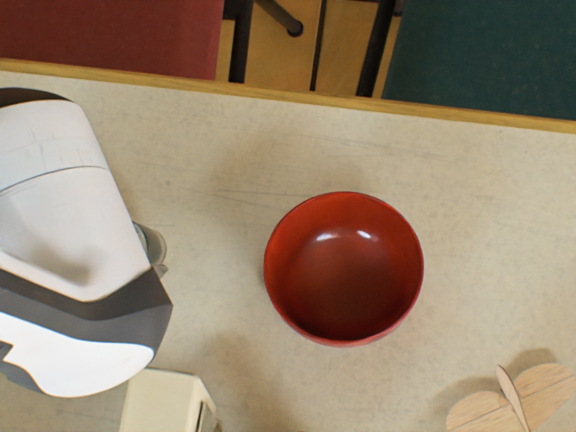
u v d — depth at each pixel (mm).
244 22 1534
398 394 1043
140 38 1495
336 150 1113
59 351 701
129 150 1123
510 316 1059
